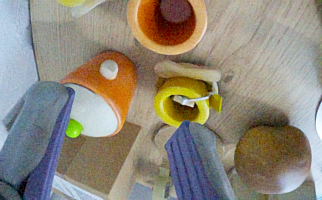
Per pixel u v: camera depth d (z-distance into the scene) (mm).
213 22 156
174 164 66
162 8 151
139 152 331
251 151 175
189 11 146
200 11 116
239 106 206
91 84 151
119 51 204
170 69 180
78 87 151
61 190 288
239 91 193
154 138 290
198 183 52
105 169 223
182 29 147
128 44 195
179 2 144
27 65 258
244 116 213
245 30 151
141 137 298
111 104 157
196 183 53
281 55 154
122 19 178
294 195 241
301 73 157
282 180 156
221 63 179
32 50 256
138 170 382
